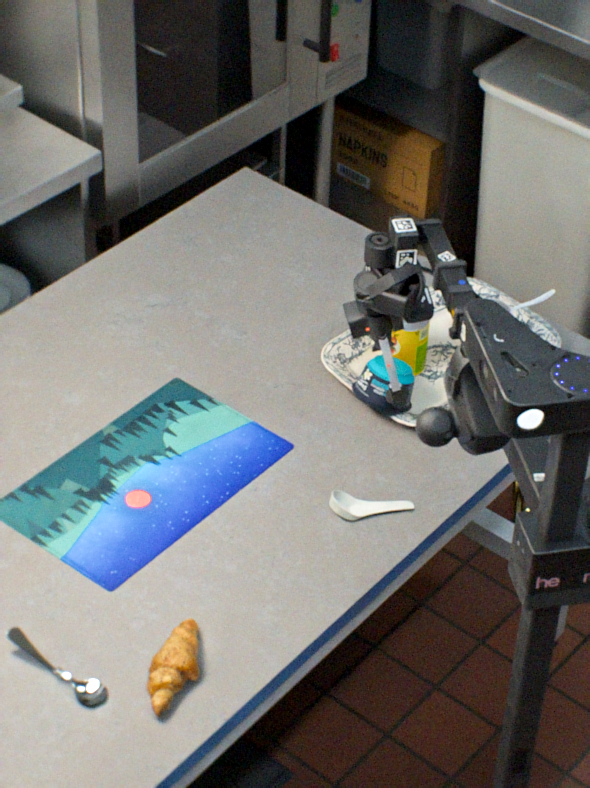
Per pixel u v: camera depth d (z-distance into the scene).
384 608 3.556
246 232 3.273
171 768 2.335
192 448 2.806
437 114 4.061
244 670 2.469
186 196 3.759
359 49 3.709
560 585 2.092
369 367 2.861
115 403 2.880
